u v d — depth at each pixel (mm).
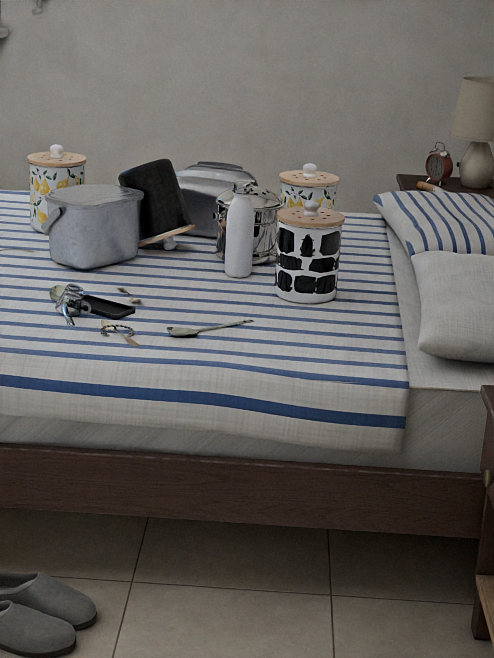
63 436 2419
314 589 2536
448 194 3514
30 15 4353
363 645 2346
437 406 2359
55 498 2417
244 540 2722
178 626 2376
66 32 4369
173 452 2421
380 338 2591
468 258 2819
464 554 2713
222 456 2420
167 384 2335
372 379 2356
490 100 3859
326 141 4472
